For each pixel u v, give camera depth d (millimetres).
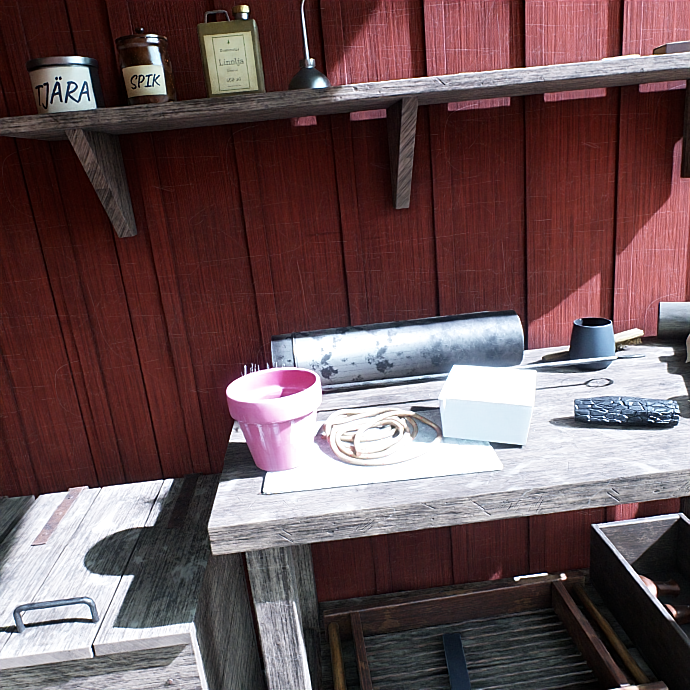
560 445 914
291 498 842
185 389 1344
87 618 906
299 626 898
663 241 1333
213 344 1328
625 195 1290
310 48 1173
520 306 1352
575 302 1359
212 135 1205
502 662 1248
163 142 1203
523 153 1258
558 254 1325
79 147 1014
